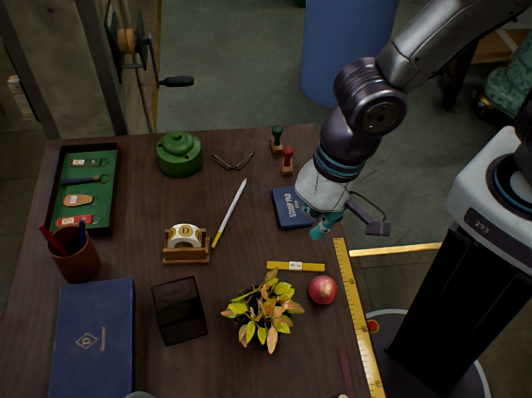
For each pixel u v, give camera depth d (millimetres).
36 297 903
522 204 706
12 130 2515
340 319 893
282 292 802
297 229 1022
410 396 1474
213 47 3054
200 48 3042
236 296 917
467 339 1240
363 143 527
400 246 2118
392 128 513
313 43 2495
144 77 2835
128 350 798
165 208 1047
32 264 948
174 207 1050
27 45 1068
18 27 1034
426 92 2825
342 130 524
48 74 1129
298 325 883
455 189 750
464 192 733
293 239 1005
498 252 732
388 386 1491
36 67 1111
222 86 2803
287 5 3413
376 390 812
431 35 450
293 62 2976
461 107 2746
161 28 3175
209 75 2867
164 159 1068
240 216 1040
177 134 1063
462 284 1137
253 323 771
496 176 725
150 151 1157
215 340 860
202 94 2751
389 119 500
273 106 2702
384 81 486
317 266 959
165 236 1000
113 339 809
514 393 1727
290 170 1107
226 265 960
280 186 1098
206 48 3044
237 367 830
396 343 1507
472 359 1277
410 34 462
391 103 484
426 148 2522
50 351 838
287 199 1052
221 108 2678
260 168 1132
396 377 1510
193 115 2633
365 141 525
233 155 1157
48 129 1248
